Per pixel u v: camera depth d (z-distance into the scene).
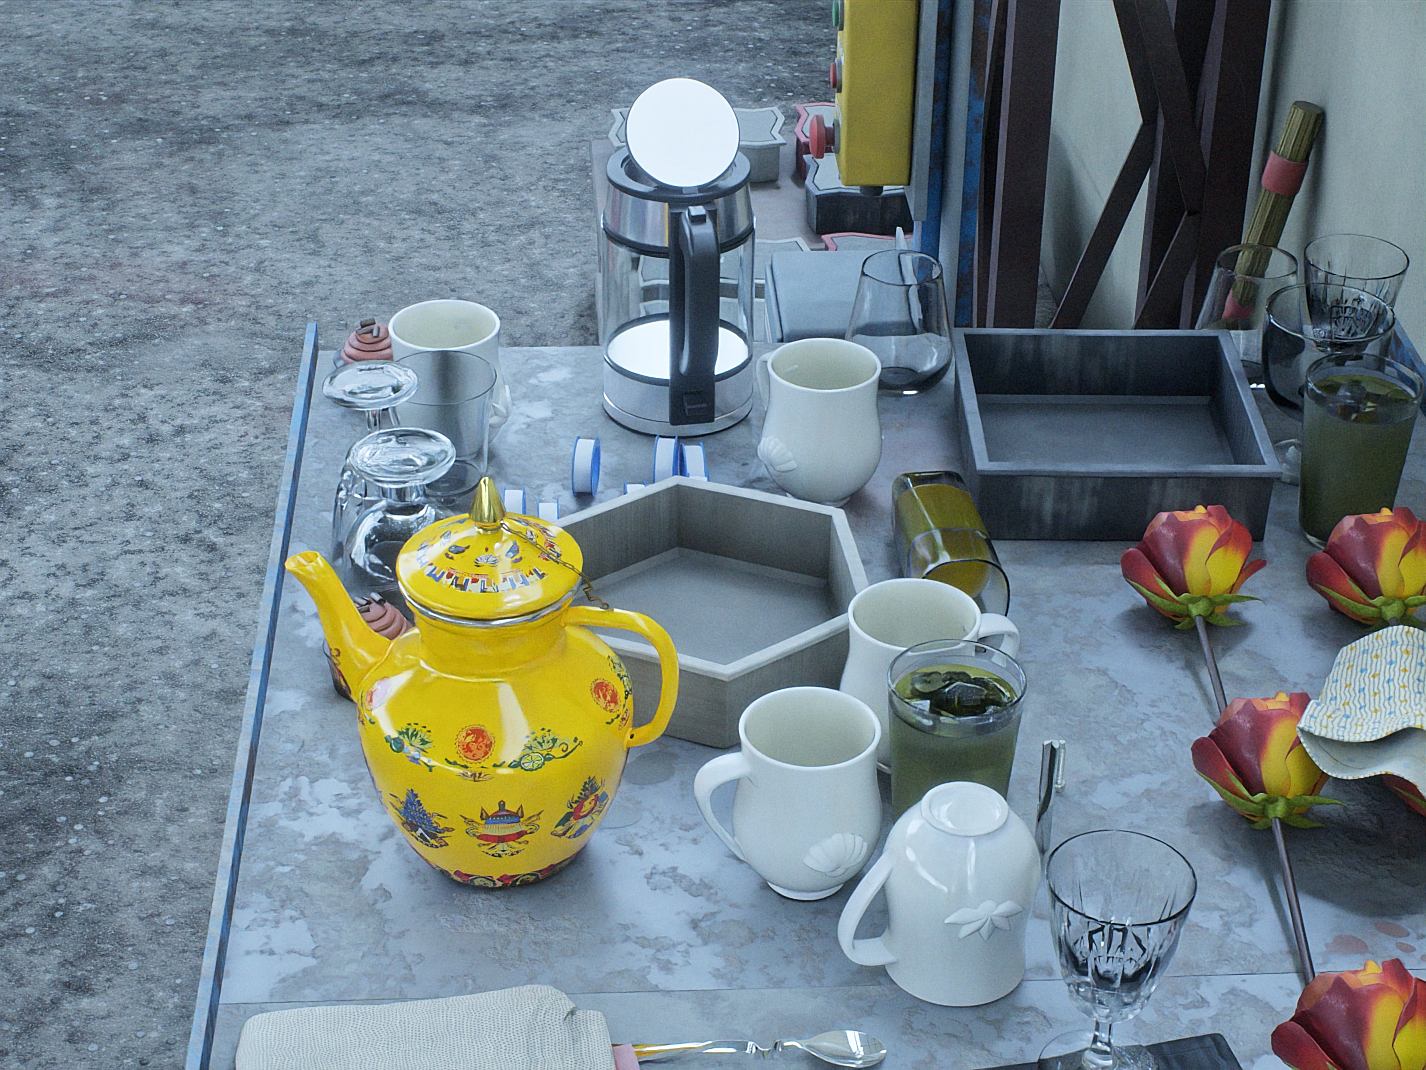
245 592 3.363
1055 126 4.032
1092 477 1.929
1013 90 2.743
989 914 1.485
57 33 4.986
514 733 1.529
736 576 1.906
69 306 4.032
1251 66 2.743
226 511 3.529
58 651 3.247
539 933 1.582
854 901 1.520
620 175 2.012
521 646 1.527
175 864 2.901
